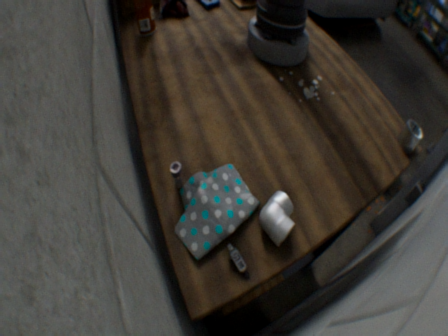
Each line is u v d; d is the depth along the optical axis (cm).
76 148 13.4
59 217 8.7
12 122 6.1
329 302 46.2
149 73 54.2
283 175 40.5
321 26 241.0
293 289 111.6
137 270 20.2
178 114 47.3
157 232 46.1
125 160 33.4
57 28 12.7
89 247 11.2
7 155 5.5
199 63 55.5
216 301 30.8
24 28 7.4
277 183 39.8
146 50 59.4
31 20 8.2
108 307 10.7
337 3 181.8
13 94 6.4
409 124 41.1
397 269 24.2
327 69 55.7
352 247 120.5
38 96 8.8
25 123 7.2
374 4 194.9
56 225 8.2
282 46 51.7
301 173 40.7
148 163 41.7
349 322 22.9
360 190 38.9
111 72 41.1
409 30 285.6
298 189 39.2
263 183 39.8
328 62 57.4
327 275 114.0
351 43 227.7
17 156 6.2
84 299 8.4
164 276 34.9
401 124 47.4
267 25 50.7
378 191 38.7
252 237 35.4
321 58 58.1
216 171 38.4
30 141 7.5
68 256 8.4
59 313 6.1
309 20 69.2
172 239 35.2
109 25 55.1
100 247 12.9
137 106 48.8
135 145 54.1
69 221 9.7
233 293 31.4
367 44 231.6
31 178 7.0
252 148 43.2
